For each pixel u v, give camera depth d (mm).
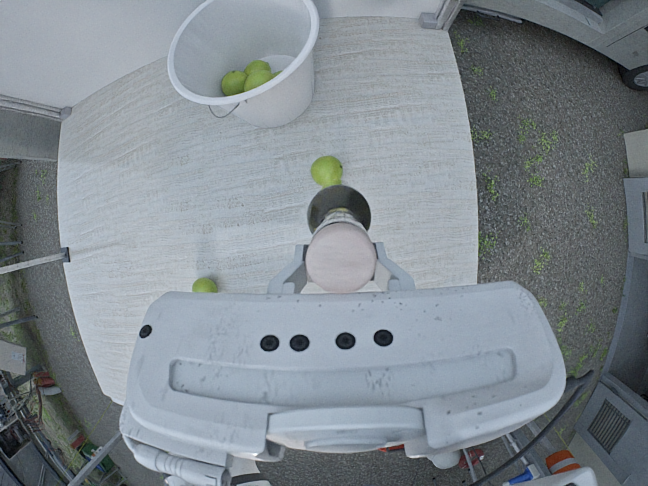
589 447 1155
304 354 98
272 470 1655
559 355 75
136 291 701
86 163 662
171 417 74
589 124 1131
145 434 77
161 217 663
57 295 1620
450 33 1160
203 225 656
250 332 106
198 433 72
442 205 609
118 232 681
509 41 1120
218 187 641
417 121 587
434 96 574
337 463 1592
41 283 1635
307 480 1649
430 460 1547
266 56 583
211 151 630
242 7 382
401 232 625
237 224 649
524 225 1274
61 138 659
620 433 802
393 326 105
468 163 590
